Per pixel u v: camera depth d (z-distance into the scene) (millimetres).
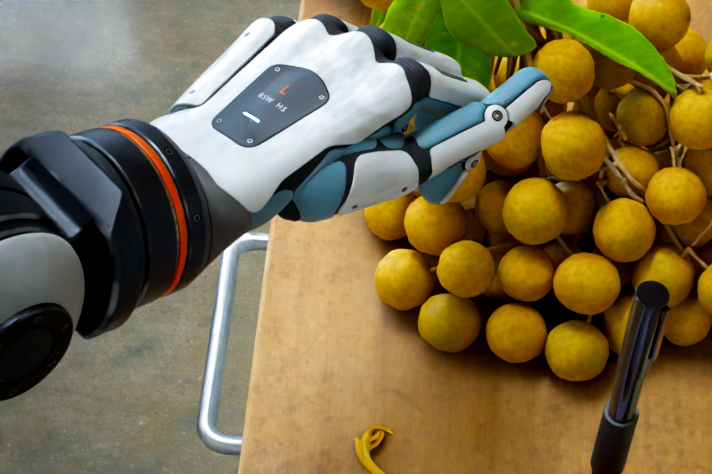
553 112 811
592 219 753
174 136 595
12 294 495
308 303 767
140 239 542
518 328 738
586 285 725
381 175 605
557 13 713
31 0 2117
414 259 753
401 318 766
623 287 787
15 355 505
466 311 743
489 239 779
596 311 734
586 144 711
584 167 715
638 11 726
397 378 746
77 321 530
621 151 743
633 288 787
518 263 737
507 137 725
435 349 757
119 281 535
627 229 726
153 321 1836
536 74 640
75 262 520
